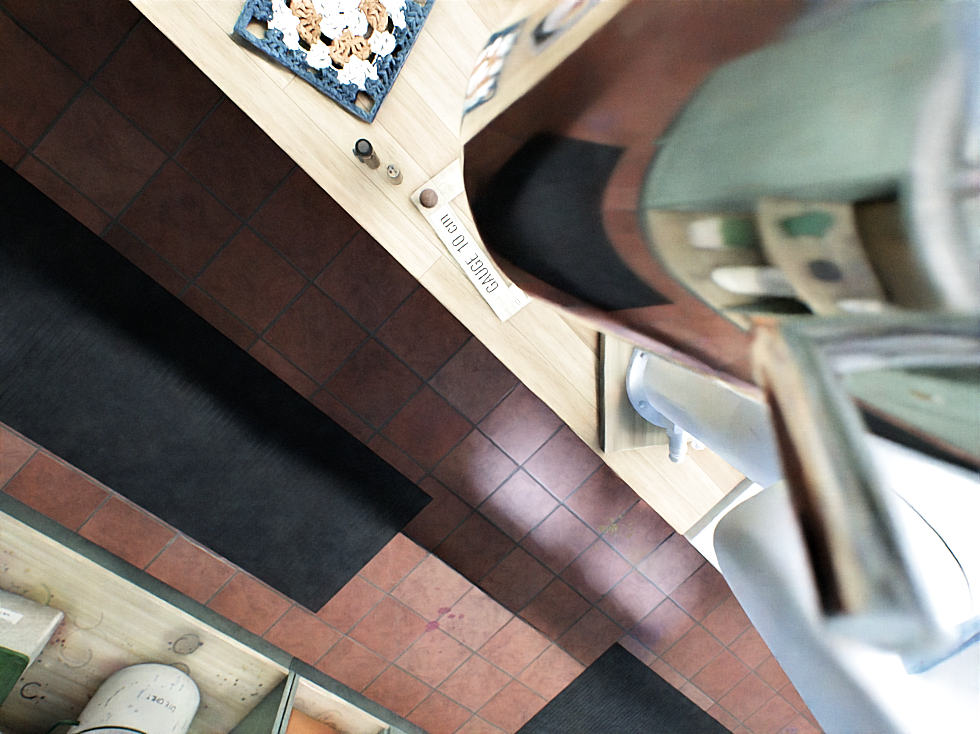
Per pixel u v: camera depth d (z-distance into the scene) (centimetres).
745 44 6.6
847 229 6.3
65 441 122.8
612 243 11.4
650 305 11.7
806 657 22.3
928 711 20.0
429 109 41.5
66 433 122.4
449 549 152.5
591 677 178.2
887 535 5.4
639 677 182.4
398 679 163.7
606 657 176.7
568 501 155.2
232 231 116.3
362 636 156.0
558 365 50.4
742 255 8.1
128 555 134.8
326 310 125.3
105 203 110.2
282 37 37.8
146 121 107.1
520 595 162.4
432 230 44.4
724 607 180.6
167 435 126.9
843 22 5.5
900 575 5.1
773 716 203.6
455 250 44.8
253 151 112.3
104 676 131.1
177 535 135.8
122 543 133.5
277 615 148.4
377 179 42.4
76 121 105.0
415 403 136.8
